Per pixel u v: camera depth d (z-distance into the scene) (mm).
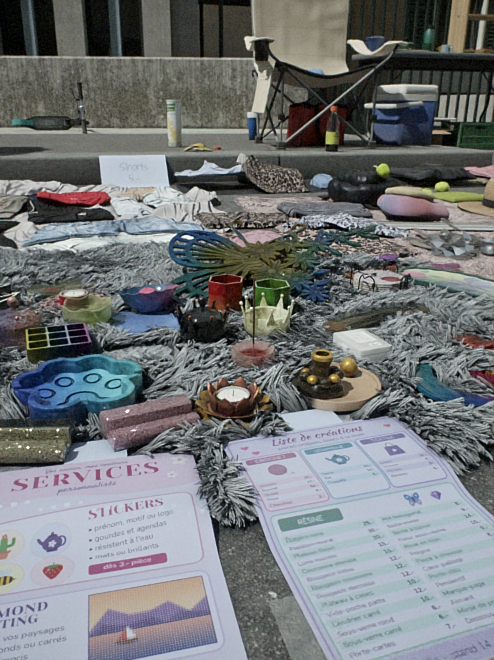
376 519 538
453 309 1036
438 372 779
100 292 1110
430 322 953
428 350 826
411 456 611
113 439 610
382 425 669
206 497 533
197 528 514
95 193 2356
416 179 2690
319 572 478
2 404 669
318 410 700
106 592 456
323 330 914
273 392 724
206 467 576
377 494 561
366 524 532
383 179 2131
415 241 1561
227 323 927
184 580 468
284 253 1238
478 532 524
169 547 500
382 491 564
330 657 404
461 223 1839
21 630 423
